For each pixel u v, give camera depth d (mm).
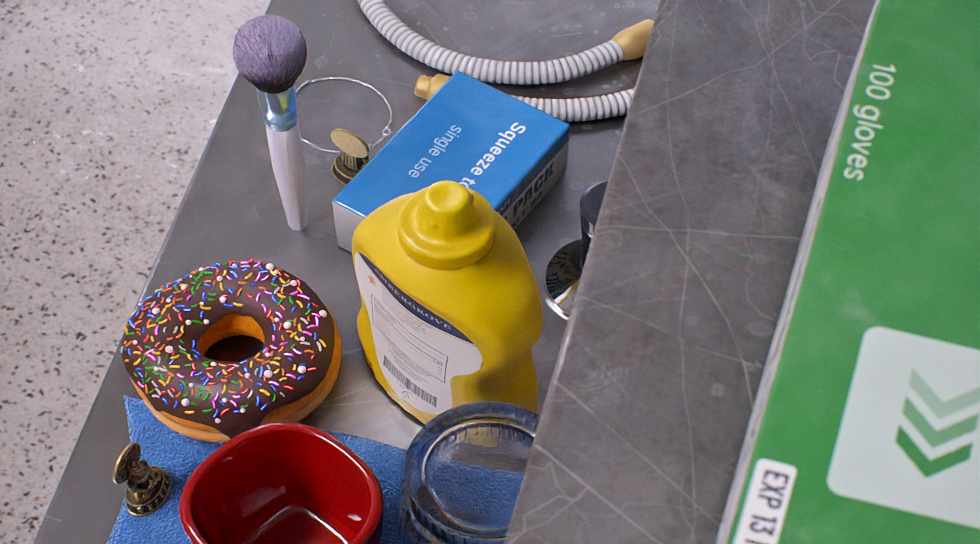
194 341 860
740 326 458
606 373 450
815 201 435
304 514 843
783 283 465
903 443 369
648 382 449
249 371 836
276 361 837
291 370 836
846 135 412
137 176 2027
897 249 395
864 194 403
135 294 1942
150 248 1975
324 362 849
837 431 370
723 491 433
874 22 430
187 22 2151
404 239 739
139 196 2012
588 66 983
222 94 2092
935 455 367
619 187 481
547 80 983
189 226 940
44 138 2055
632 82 995
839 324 384
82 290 1944
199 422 838
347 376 892
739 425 443
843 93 499
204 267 926
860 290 389
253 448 790
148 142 2053
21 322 1922
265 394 831
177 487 857
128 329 863
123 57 2121
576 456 438
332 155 966
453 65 985
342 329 907
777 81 501
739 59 505
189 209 946
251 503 824
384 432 876
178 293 869
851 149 409
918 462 366
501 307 756
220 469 782
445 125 917
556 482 434
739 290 464
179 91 2094
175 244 934
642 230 474
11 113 2074
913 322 385
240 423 836
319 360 846
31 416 1860
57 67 2112
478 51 1006
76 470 863
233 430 840
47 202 2007
